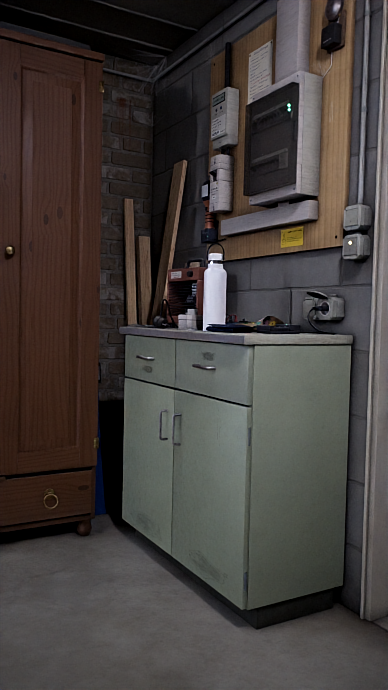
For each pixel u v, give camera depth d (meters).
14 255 2.237
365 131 1.813
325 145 1.954
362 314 1.840
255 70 2.285
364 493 1.820
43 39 2.235
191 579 2.082
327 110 1.945
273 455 1.740
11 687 1.462
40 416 2.318
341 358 1.850
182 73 2.819
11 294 2.239
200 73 2.676
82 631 1.725
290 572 1.795
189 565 1.977
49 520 2.378
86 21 2.631
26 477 2.308
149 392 2.235
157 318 2.215
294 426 1.773
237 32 2.423
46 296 2.305
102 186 2.975
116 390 3.073
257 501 1.721
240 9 2.404
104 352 3.027
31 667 1.546
